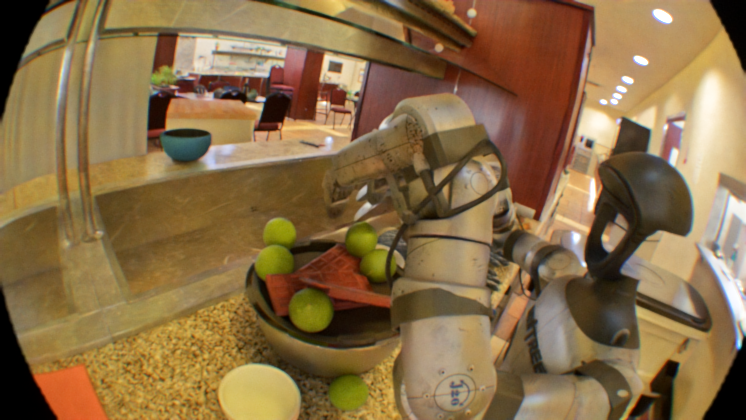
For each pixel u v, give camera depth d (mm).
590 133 10370
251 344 471
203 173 1038
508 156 1376
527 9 1170
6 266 323
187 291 515
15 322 246
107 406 245
